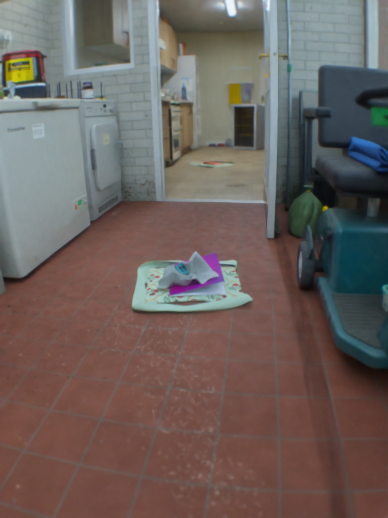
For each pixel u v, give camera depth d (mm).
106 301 1488
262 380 1023
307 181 2784
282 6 2298
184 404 946
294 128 2645
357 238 1168
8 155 1471
